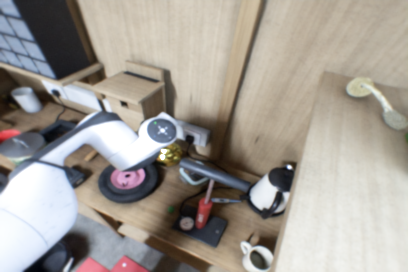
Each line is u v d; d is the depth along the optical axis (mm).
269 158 935
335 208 259
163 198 886
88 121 442
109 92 686
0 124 1081
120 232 1391
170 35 673
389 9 436
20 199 287
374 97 458
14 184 309
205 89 782
